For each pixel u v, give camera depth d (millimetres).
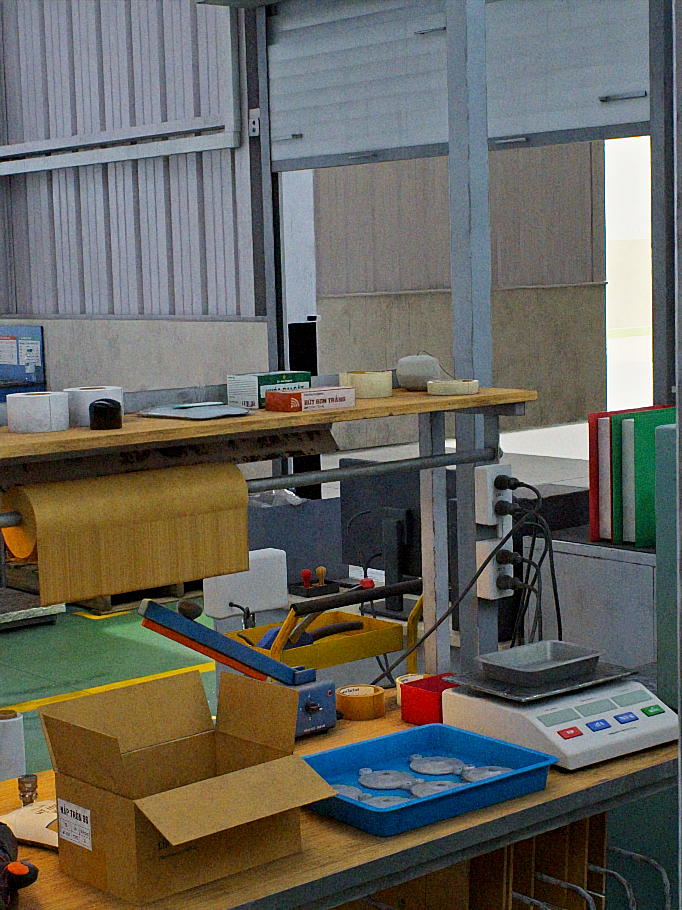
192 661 7345
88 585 2701
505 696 2949
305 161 8444
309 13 8362
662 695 3475
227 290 9442
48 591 2653
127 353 9988
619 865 3612
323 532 5160
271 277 8733
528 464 14028
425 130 7764
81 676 7132
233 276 9387
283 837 2494
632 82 6819
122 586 2744
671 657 3447
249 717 2581
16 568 9044
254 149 9009
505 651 3120
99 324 10193
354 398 3045
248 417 2885
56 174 10718
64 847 2449
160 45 9729
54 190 10756
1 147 10923
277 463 8848
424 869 2593
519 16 7254
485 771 2792
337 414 2961
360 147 8120
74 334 10425
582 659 3039
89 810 2388
